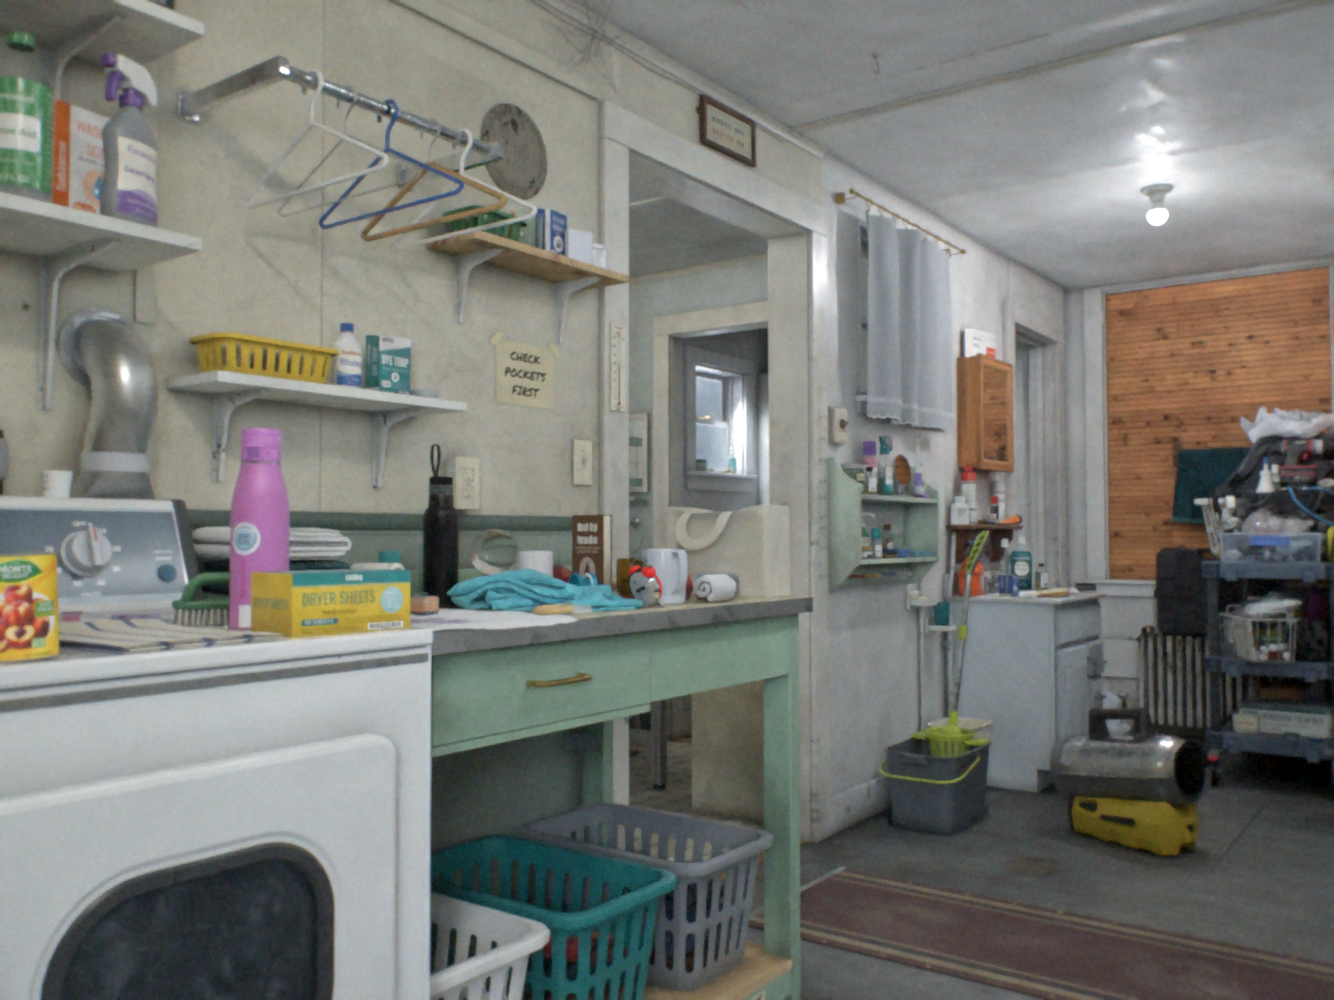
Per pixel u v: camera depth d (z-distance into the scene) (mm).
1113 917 3000
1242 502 5115
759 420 6359
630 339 5807
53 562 1090
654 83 3108
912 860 3528
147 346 1910
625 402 2935
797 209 3706
